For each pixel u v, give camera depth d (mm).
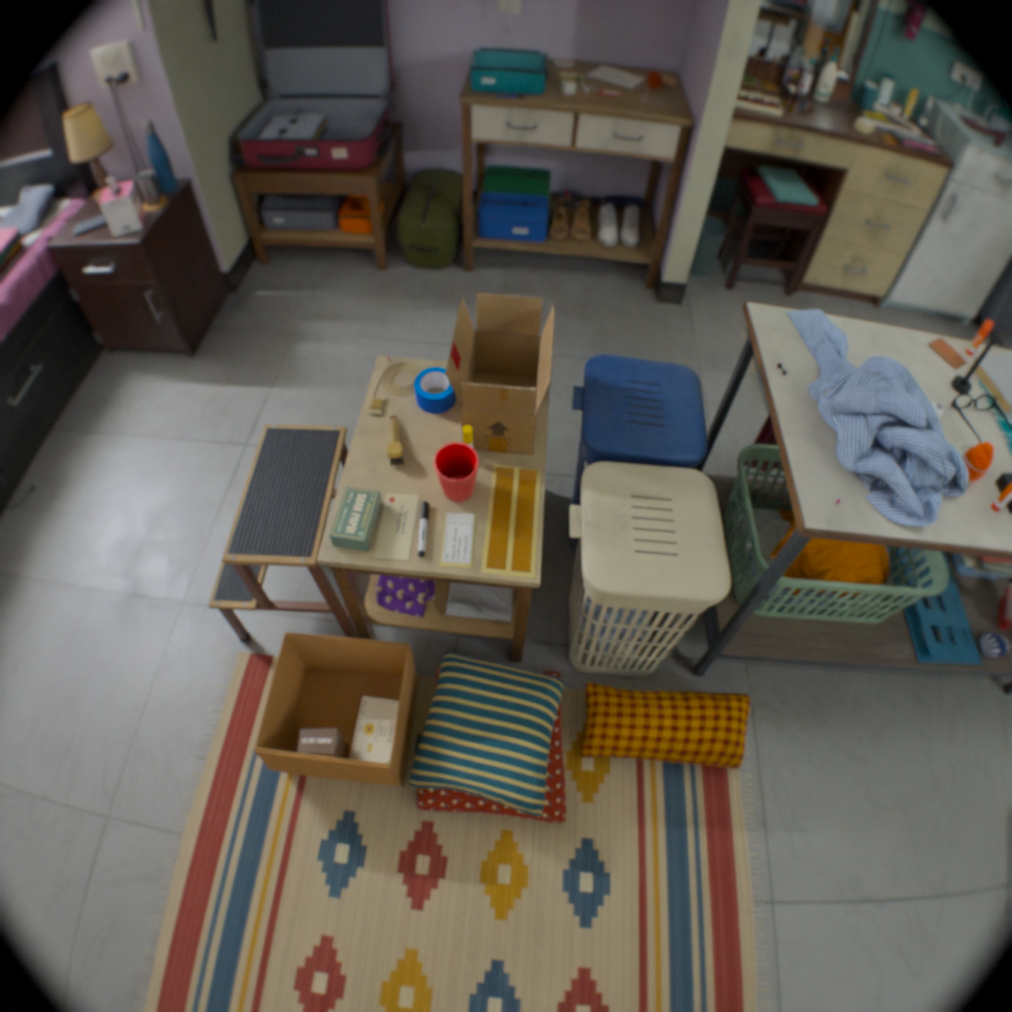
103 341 2194
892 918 1274
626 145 2126
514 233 2511
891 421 1026
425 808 1364
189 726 1481
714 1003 1185
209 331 2355
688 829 1394
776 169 2404
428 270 2626
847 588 1336
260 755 1264
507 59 2133
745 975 1216
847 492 1045
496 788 1299
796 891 1318
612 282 2629
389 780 1313
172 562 1750
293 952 1213
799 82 2262
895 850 1364
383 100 2391
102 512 1840
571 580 1772
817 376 1219
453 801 1363
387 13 2185
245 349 2295
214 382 2187
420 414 1481
